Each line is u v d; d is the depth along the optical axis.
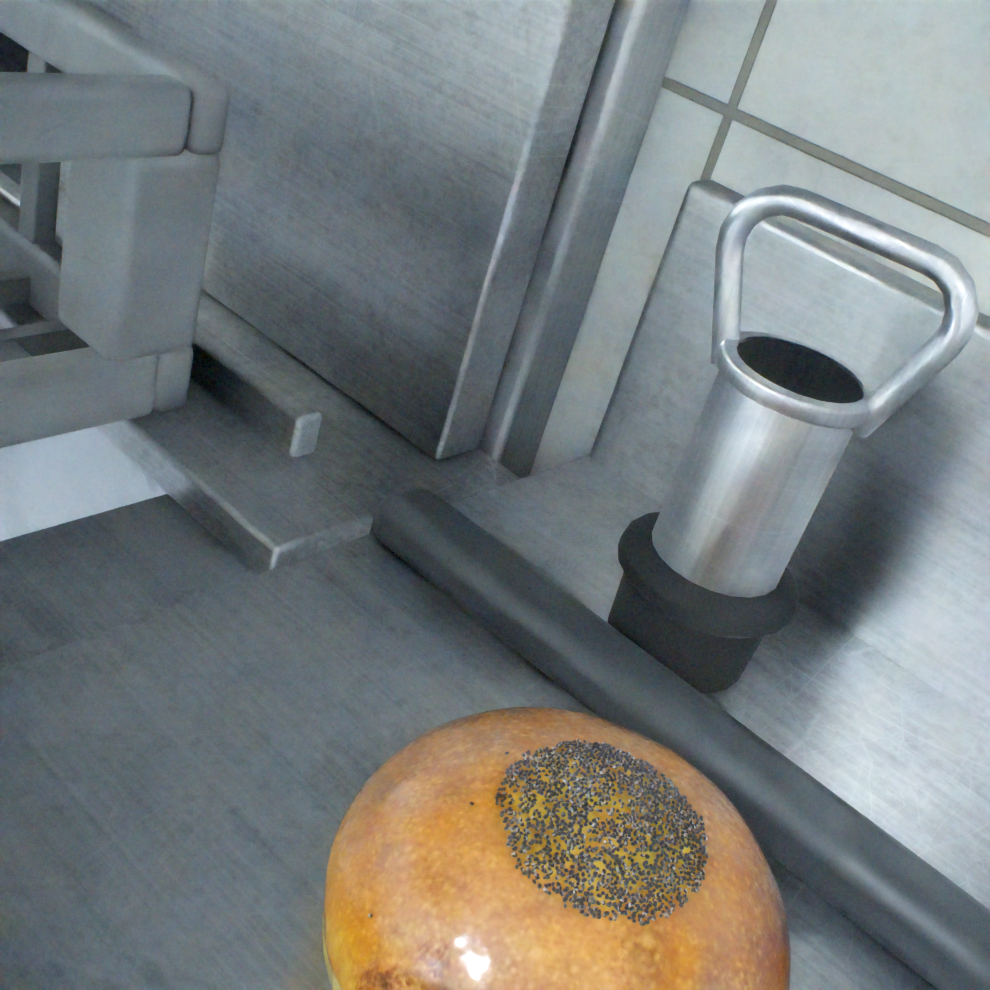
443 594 0.319
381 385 0.410
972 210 0.314
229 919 0.219
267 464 0.349
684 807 0.216
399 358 0.400
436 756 0.220
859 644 0.353
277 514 0.330
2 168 0.512
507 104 0.345
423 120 0.367
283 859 0.233
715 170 0.360
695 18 0.352
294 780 0.251
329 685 0.278
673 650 0.302
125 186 0.305
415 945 0.193
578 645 0.291
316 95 0.395
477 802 0.207
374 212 0.391
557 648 0.293
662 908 0.197
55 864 0.219
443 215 0.371
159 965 0.207
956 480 0.324
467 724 0.230
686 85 0.359
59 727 0.246
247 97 0.418
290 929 0.220
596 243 0.386
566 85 0.341
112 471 0.439
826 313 0.337
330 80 0.389
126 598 0.304
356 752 0.262
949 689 0.341
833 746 0.309
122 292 0.321
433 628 0.306
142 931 0.212
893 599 0.345
